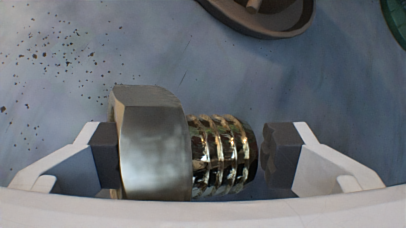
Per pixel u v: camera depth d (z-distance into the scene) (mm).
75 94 119
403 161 222
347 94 197
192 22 152
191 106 142
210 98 147
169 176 79
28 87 110
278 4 156
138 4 141
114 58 130
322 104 182
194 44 149
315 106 178
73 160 74
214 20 158
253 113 156
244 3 158
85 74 123
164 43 142
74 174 75
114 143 81
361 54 219
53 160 70
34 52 114
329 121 181
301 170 83
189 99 142
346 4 228
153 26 142
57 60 118
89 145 79
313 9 179
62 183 71
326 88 187
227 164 98
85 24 127
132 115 78
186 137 84
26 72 111
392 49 254
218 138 99
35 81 112
